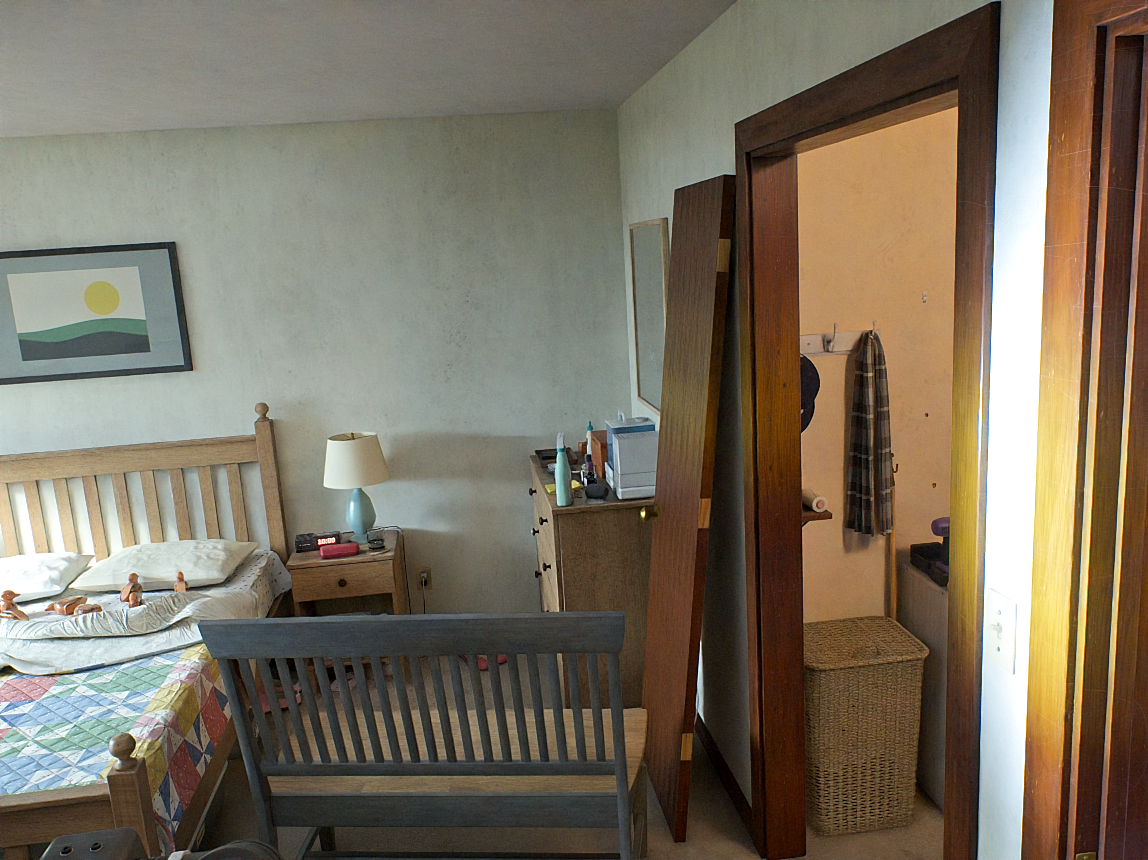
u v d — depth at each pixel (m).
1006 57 1.296
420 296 4.162
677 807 2.873
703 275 2.704
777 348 2.491
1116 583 1.218
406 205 4.082
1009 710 1.427
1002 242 1.342
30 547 4.161
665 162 3.313
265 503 4.162
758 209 2.415
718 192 2.571
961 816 1.572
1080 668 1.249
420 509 4.345
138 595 3.587
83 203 3.922
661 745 3.092
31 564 3.753
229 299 4.066
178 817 2.505
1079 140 1.141
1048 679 1.297
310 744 2.733
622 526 3.415
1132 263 1.141
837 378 2.948
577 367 4.309
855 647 2.780
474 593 4.454
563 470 3.361
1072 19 1.135
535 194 4.140
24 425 4.060
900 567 3.099
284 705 3.924
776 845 2.779
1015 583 1.382
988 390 1.405
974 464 1.439
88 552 4.196
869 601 3.109
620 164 4.145
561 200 4.159
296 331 4.126
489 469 4.349
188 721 2.737
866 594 3.103
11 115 3.356
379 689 2.278
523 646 2.179
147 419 4.119
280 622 2.207
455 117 4.038
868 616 3.069
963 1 1.388
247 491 4.232
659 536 3.184
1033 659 1.328
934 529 2.841
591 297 4.256
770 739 2.710
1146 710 1.268
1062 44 1.157
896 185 2.854
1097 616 1.231
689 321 2.850
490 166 4.094
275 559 4.169
